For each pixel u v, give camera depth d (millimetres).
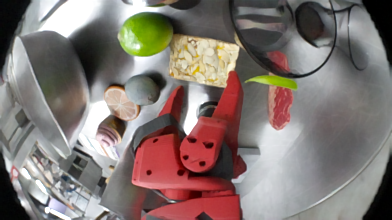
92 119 259
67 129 115
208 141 63
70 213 2212
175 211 54
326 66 127
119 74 181
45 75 70
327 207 93
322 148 141
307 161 173
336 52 104
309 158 170
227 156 74
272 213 226
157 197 148
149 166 67
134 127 251
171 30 115
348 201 53
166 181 58
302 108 180
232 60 137
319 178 128
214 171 61
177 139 75
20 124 393
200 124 73
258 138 233
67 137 116
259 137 231
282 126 196
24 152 316
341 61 98
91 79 190
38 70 58
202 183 51
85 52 157
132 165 166
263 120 206
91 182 2243
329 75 131
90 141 333
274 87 158
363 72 56
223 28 131
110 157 366
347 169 74
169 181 57
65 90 105
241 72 162
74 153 2361
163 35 107
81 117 152
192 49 138
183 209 54
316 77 143
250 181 355
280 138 228
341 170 85
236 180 314
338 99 114
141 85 152
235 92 92
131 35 92
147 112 222
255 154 237
